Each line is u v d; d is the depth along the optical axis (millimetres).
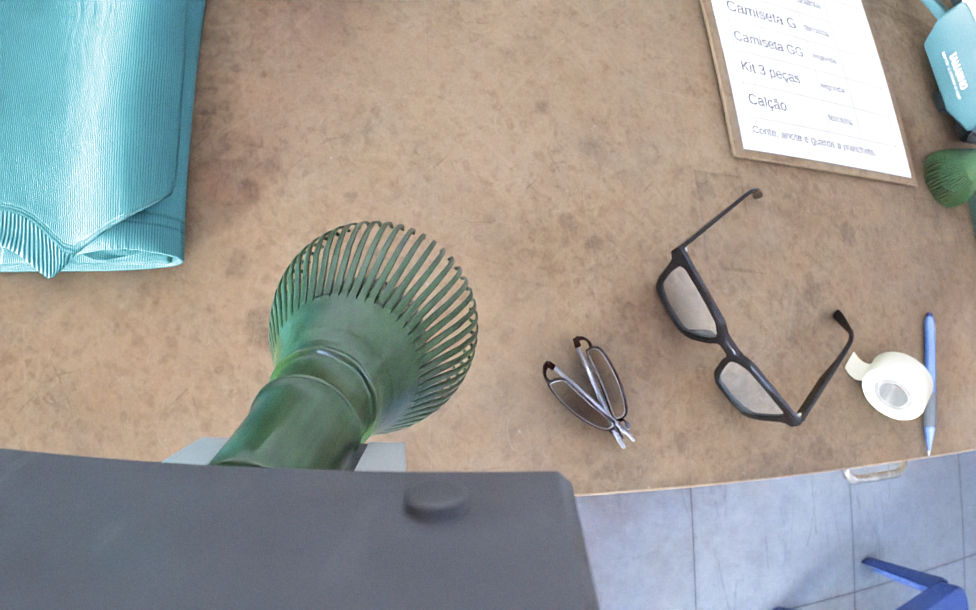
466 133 473
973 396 588
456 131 471
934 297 597
